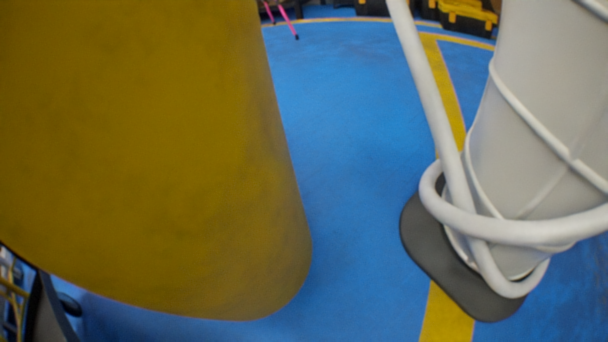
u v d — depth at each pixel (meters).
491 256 0.218
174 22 0.064
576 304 0.160
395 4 0.214
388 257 0.372
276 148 0.182
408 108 0.637
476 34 1.066
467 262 0.279
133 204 0.076
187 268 0.120
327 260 0.388
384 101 0.675
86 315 0.299
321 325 0.311
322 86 0.785
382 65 0.845
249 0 0.112
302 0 1.524
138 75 0.060
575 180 0.098
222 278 0.155
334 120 0.645
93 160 0.055
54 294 0.207
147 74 0.063
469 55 0.872
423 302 0.304
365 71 0.823
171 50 0.068
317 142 0.594
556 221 0.114
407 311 0.301
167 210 0.093
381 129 0.592
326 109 0.686
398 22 0.221
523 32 0.109
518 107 0.141
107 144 0.058
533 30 0.096
